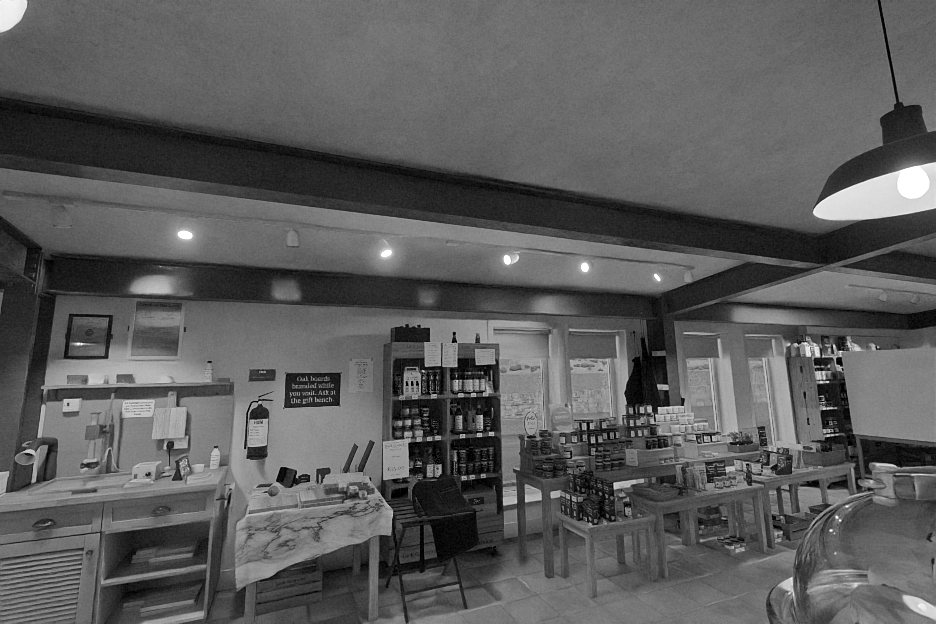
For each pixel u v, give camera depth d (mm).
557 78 1740
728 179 2605
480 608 2961
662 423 4457
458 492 3224
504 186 2442
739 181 2636
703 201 2866
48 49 1476
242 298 3426
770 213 3111
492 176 2416
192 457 3305
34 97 1675
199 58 1547
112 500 2603
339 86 1713
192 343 3437
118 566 2800
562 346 4777
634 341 5097
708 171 2502
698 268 4257
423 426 3818
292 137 1994
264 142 1964
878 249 3225
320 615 2904
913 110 1195
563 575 3386
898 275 3981
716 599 3023
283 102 1778
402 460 3574
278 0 1356
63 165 1684
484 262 3737
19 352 2811
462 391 3990
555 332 4810
